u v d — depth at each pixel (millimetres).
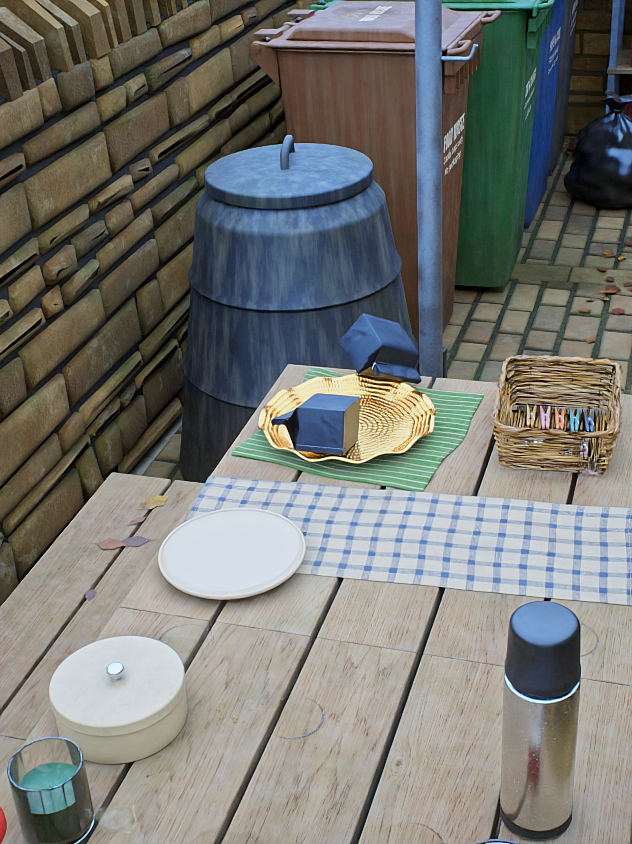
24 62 2665
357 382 2168
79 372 3027
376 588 1683
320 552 1760
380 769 1417
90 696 1428
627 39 5649
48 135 2782
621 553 1717
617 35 5287
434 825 1315
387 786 1367
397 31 3414
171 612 1661
